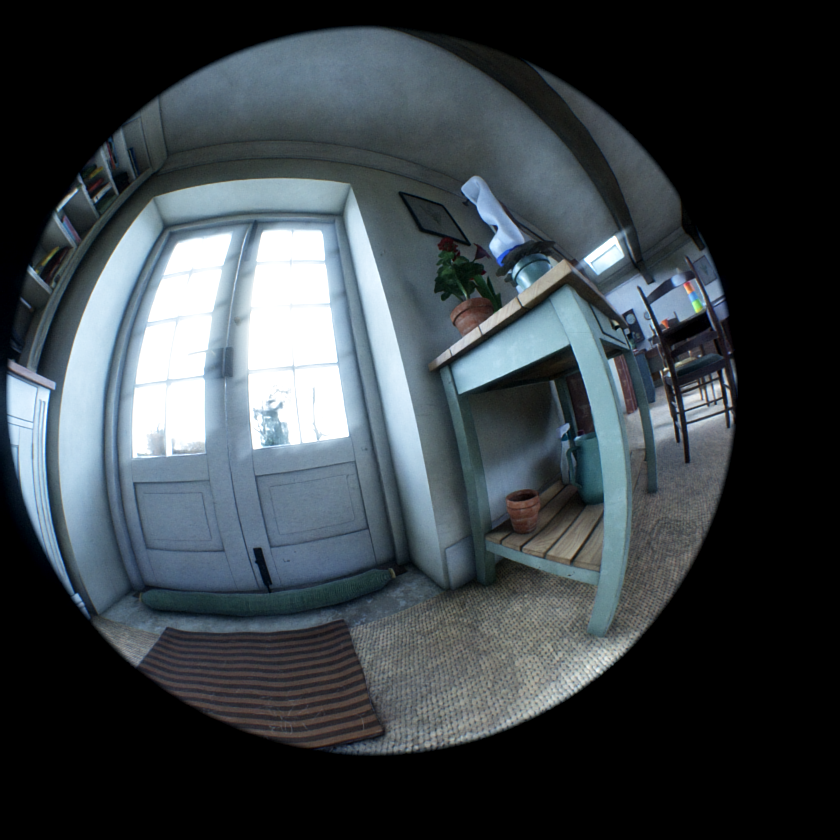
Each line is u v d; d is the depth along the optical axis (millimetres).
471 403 730
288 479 760
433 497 589
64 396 276
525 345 379
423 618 399
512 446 742
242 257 951
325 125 815
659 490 343
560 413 929
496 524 616
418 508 664
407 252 881
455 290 734
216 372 742
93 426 420
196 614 346
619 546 158
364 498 812
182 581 462
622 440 195
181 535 541
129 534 431
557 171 1021
